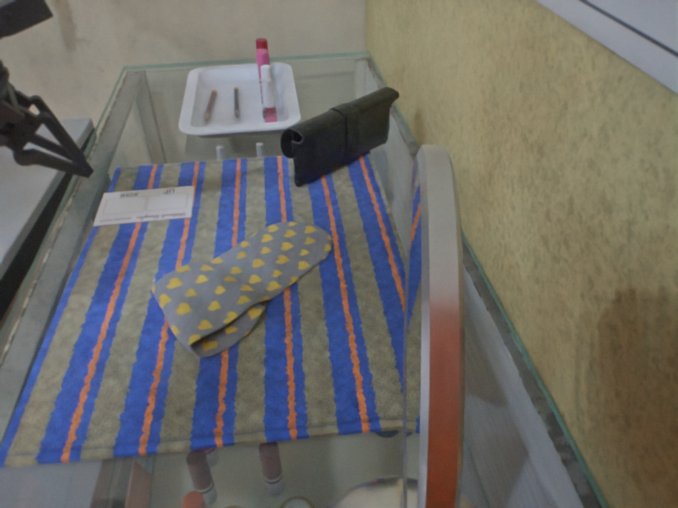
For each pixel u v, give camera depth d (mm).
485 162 556
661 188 304
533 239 466
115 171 757
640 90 313
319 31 1137
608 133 347
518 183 484
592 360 393
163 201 695
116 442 432
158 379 478
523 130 465
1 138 522
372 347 501
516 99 472
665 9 278
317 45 1152
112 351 504
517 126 475
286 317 533
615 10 318
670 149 294
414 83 801
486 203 563
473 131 581
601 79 349
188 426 441
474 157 585
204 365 489
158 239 635
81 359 498
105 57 1112
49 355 502
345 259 600
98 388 472
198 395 464
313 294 558
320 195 702
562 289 425
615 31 320
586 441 413
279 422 442
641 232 325
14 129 545
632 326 343
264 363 489
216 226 653
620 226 344
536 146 444
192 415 449
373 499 381
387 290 560
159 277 583
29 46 1081
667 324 310
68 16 1061
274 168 757
